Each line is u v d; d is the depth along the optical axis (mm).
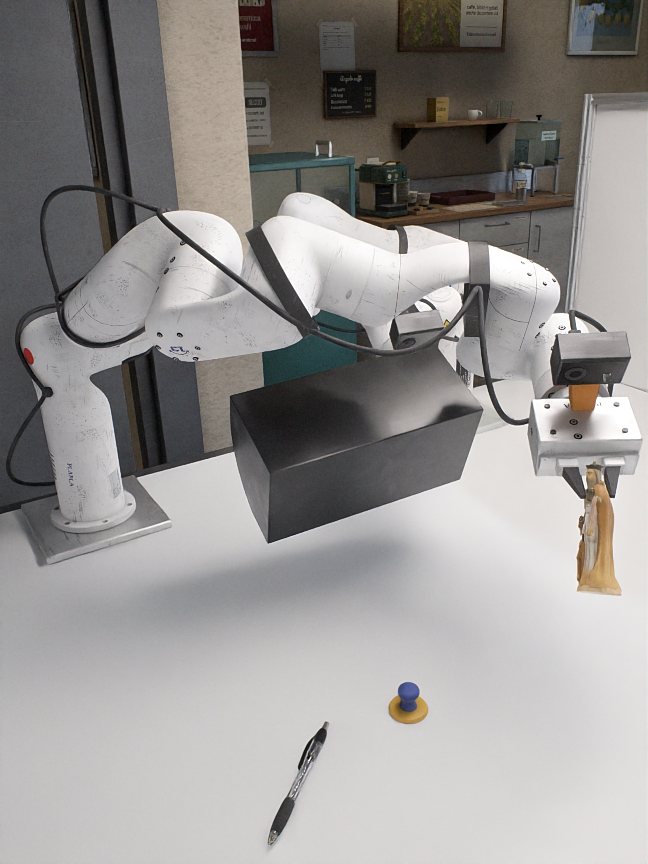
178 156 1553
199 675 855
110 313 910
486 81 4463
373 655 877
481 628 916
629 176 1526
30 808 699
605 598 963
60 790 717
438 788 707
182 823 680
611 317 1644
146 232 865
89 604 981
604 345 725
